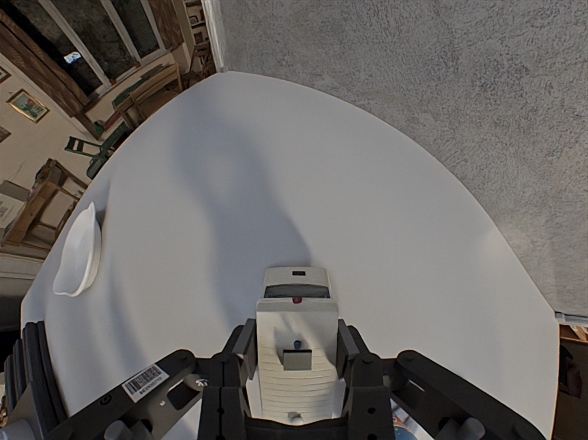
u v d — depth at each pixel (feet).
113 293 0.396
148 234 0.519
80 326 0.271
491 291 0.424
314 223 0.556
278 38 0.658
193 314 0.426
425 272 0.492
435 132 0.614
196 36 3.349
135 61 2.908
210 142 0.698
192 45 3.566
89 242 0.452
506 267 0.463
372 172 0.644
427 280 0.480
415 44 0.332
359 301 0.464
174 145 0.705
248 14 0.524
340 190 0.606
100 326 0.311
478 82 0.261
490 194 0.527
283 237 0.537
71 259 0.370
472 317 0.392
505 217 0.487
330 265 0.506
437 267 0.497
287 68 0.858
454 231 0.554
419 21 0.236
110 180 0.636
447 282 0.471
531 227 0.341
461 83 0.323
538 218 0.290
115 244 0.486
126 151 0.732
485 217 0.590
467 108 0.382
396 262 0.509
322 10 0.392
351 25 0.413
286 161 0.650
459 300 0.435
